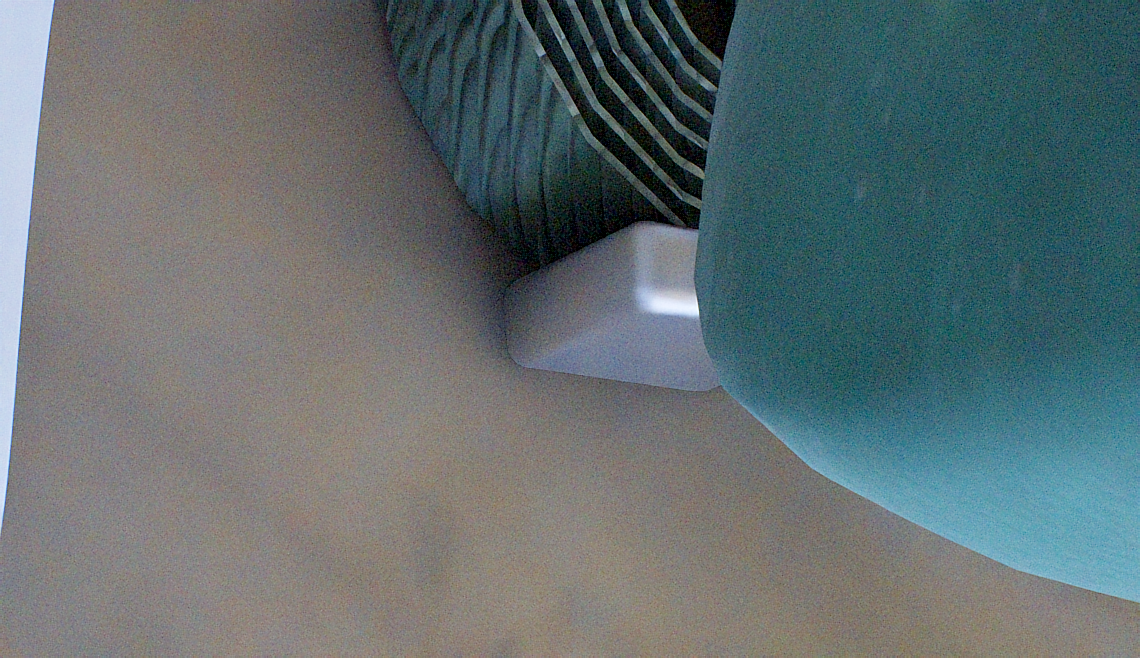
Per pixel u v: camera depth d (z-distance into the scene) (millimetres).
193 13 354
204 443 338
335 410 351
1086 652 421
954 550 410
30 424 324
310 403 349
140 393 334
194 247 345
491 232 374
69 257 333
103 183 339
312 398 349
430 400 360
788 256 50
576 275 355
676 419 385
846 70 50
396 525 351
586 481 372
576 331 355
